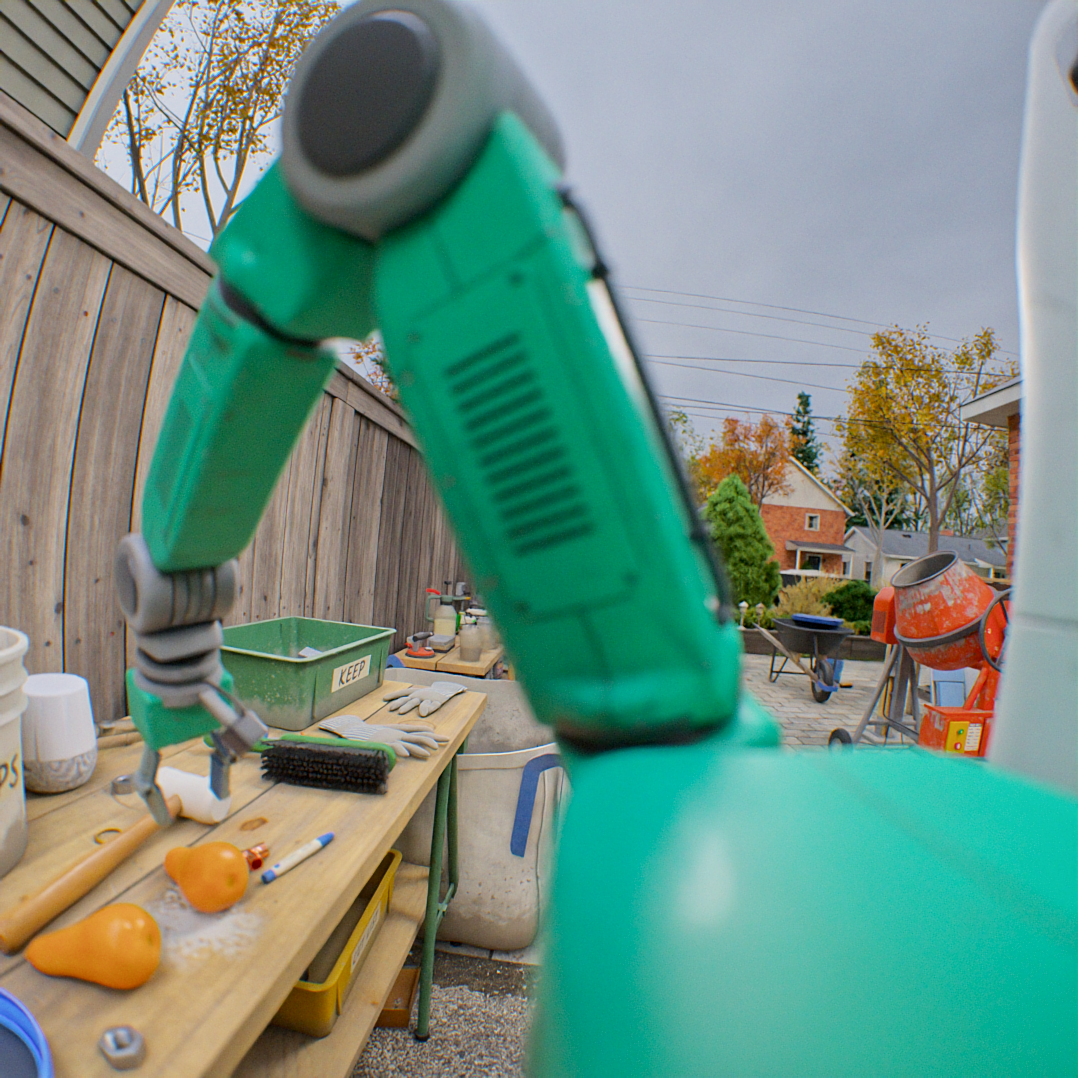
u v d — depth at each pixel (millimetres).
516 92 149
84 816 472
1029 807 91
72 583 725
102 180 610
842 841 86
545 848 1281
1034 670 151
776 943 59
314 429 1522
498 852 1224
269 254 190
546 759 1195
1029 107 152
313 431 1518
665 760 128
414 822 1231
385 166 146
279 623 1235
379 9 129
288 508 1424
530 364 161
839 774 119
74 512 721
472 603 3633
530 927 1226
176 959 316
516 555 182
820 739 3244
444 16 124
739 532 8676
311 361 233
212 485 251
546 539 176
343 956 708
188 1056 231
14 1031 173
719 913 66
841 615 7913
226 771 398
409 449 2394
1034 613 156
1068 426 147
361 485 1907
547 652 191
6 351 547
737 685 185
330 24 136
